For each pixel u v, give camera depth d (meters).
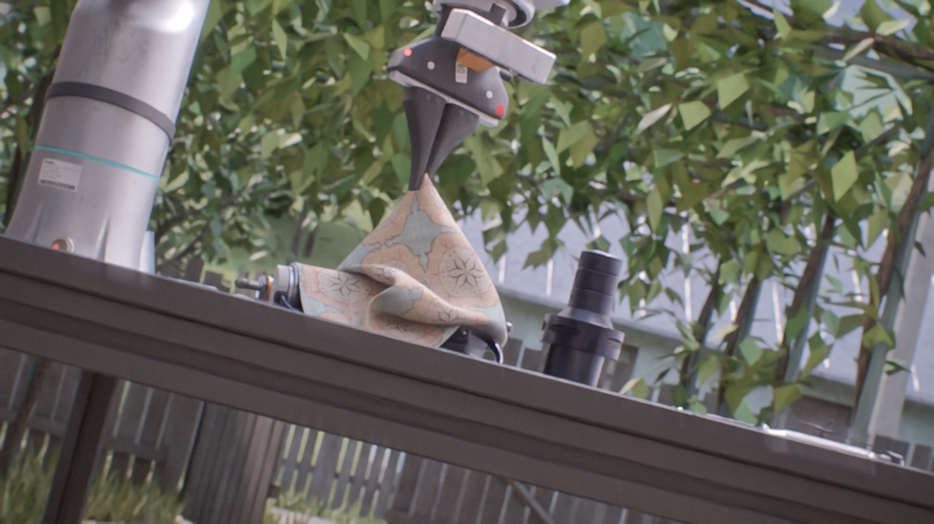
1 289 1.573
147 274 1.568
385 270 1.889
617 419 1.573
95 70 2.289
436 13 2.006
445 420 1.590
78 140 2.282
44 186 2.286
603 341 1.880
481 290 1.924
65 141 2.286
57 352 1.572
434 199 1.949
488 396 1.581
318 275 1.924
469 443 1.578
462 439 1.579
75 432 3.320
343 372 1.578
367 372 1.579
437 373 1.571
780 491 1.584
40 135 2.314
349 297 1.915
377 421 1.577
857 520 1.596
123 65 2.288
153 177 2.324
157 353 1.585
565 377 1.885
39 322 1.584
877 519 1.585
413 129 1.959
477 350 1.958
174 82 2.322
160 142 2.322
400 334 1.876
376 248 1.973
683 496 1.581
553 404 1.572
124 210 2.295
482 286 1.926
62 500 3.323
